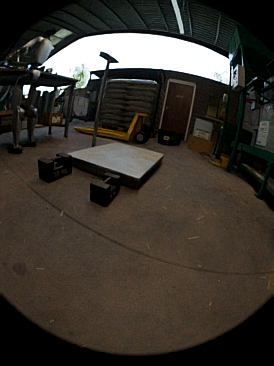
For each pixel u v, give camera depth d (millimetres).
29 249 239
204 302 184
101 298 192
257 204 748
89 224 411
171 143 2688
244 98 1160
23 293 113
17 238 247
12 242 224
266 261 256
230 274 256
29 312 74
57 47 6017
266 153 852
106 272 264
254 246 355
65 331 75
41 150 1007
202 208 623
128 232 416
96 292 204
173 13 2276
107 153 952
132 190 684
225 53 3487
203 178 1069
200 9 1369
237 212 618
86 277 235
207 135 2533
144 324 139
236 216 578
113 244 358
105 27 4535
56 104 3364
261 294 127
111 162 789
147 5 2039
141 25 3988
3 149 856
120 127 2780
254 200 812
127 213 509
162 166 1156
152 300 204
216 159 2288
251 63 963
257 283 180
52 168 574
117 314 159
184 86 3830
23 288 126
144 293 222
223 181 1107
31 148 1015
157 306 188
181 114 4203
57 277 205
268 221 529
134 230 430
